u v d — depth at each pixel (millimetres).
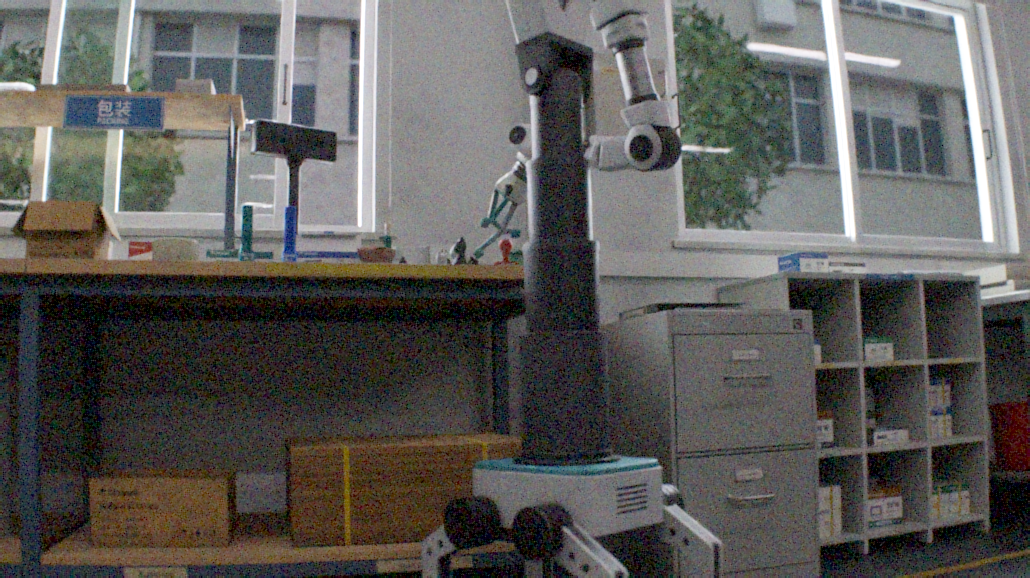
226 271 1721
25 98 2052
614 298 2767
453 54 2725
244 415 2422
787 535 2188
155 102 2132
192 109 2237
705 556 1479
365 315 2456
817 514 2222
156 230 2397
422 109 2675
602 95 2752
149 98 2129
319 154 2164
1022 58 3439
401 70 2672
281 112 2630
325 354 2506
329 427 2483
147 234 2389
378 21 2672
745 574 2145
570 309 1535
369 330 2549
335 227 2624
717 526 2138
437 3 2732
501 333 2551
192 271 1703
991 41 3393
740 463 2176
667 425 2156
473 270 1859
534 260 1568
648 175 2853
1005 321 3136
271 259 1913
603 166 1888
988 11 3415
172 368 2384
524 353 1562
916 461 2599
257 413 2433
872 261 3029
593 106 2750
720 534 2137
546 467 1459
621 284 2779
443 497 1902
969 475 2682
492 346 2570
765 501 2182
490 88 2743
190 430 2376
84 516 2177
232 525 1904
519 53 1642
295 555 1730
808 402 2251
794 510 2202
